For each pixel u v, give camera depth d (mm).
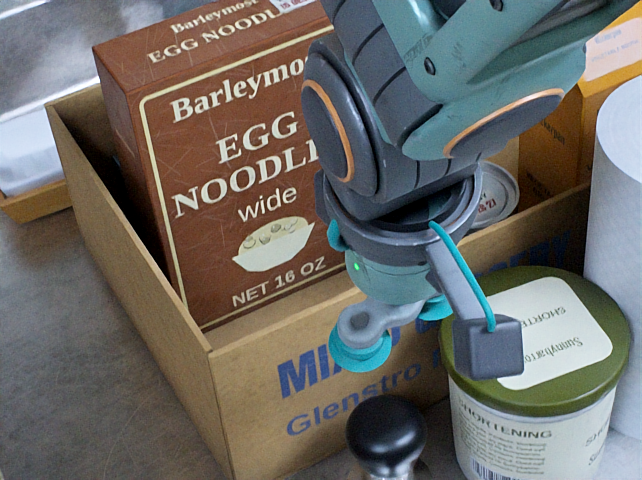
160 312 885
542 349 807
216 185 914
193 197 911
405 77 421
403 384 907
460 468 901
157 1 1234
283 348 819
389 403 834
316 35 876
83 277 1064
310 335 824
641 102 805
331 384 866
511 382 791
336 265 1029
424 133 425
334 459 915
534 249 885
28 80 1211
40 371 995
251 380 823
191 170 895
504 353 533
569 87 442
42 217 1120
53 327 1027
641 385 866
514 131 444
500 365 533
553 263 907
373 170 498
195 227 929
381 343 665
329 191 570
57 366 997
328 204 570
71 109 997
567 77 428
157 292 865
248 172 922
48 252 1088
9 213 1091
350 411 895
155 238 931
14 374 995
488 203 922
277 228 971
